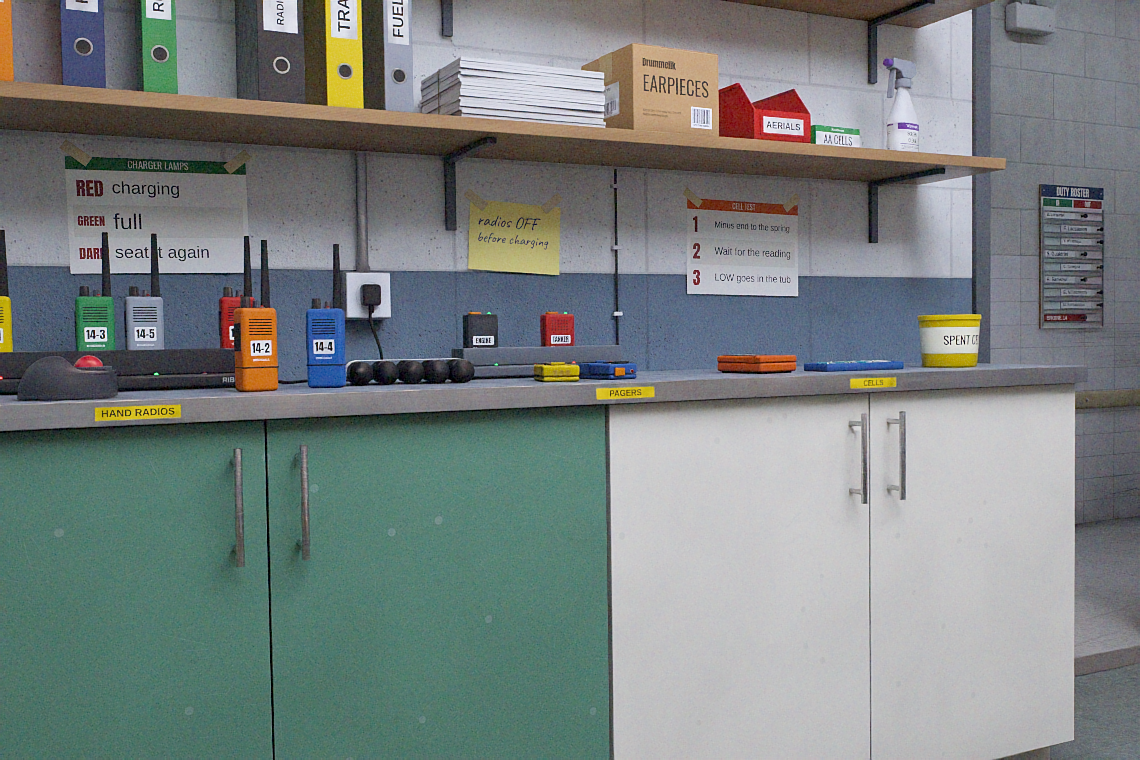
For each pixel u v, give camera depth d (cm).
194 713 156.7
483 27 218.7
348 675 166.2
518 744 178.8
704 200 242.0
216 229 197.3
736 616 196.7
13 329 184.0
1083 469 549.1
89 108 167.0
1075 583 419.9
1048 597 231.0
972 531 221.0
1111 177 552.0
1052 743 232.7
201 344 197.1
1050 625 231.5
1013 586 226.4
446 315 217.1
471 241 218.6
